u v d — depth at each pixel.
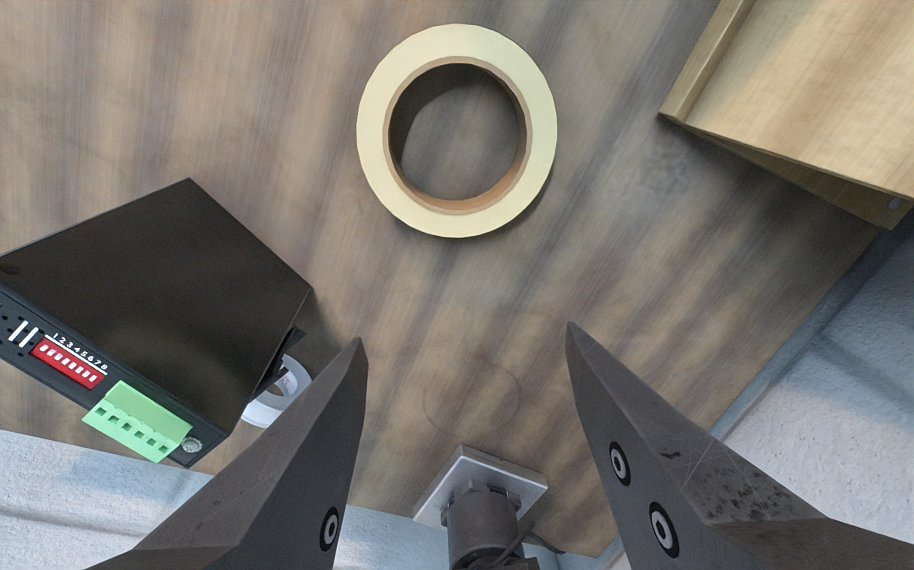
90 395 0.161
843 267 0.320
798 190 0.291
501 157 0.269
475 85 0.250
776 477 0.343
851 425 0.307
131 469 0.455
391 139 0.261
